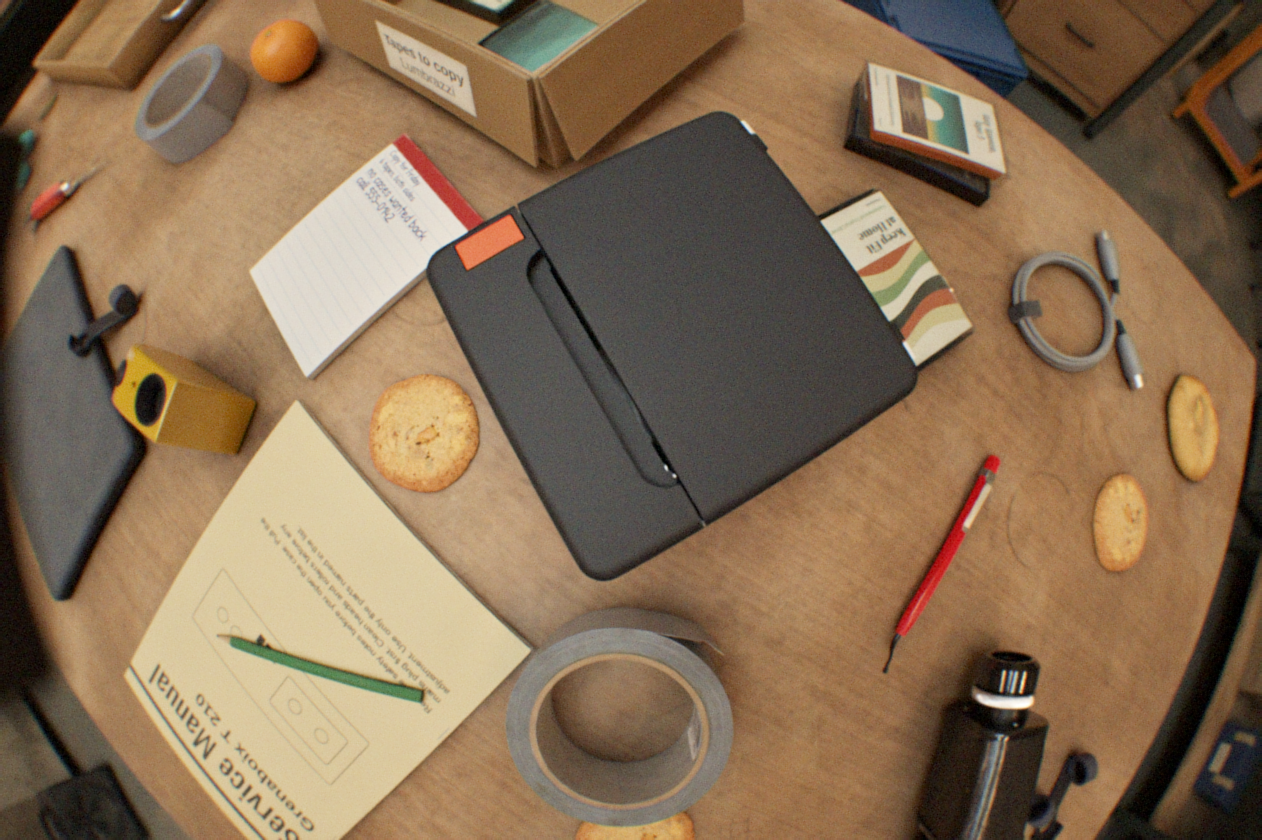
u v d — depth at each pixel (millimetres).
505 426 177
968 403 282
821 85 319
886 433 282
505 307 182
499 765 262
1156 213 1134
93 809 861
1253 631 734
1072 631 256
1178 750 867
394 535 278
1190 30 590
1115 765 235
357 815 252
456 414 285
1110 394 278
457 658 267
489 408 292
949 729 237
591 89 256
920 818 230
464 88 269
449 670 266
